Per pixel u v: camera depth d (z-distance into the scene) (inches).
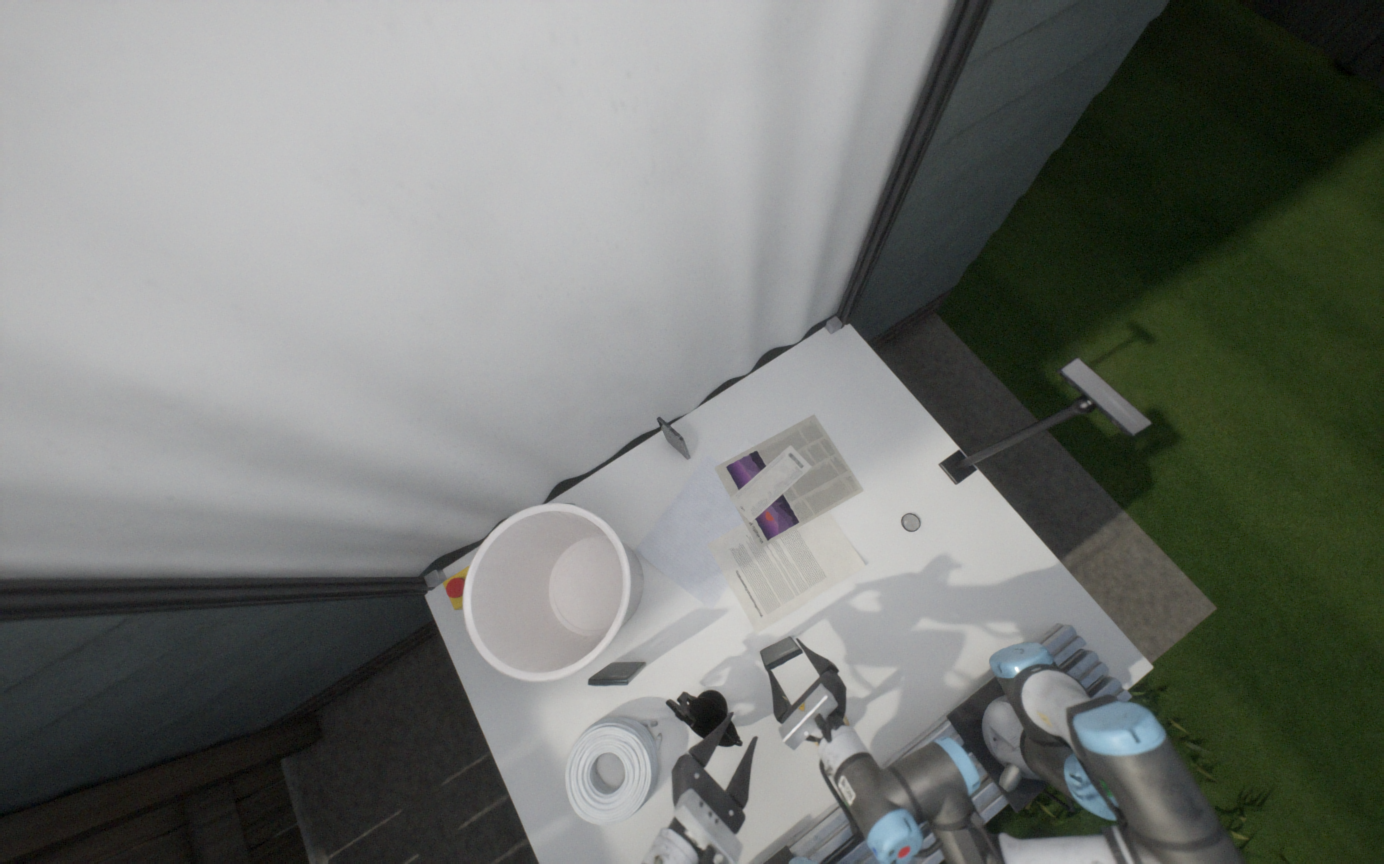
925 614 35.78
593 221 18.44
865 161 26.44
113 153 9.90
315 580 27.74
